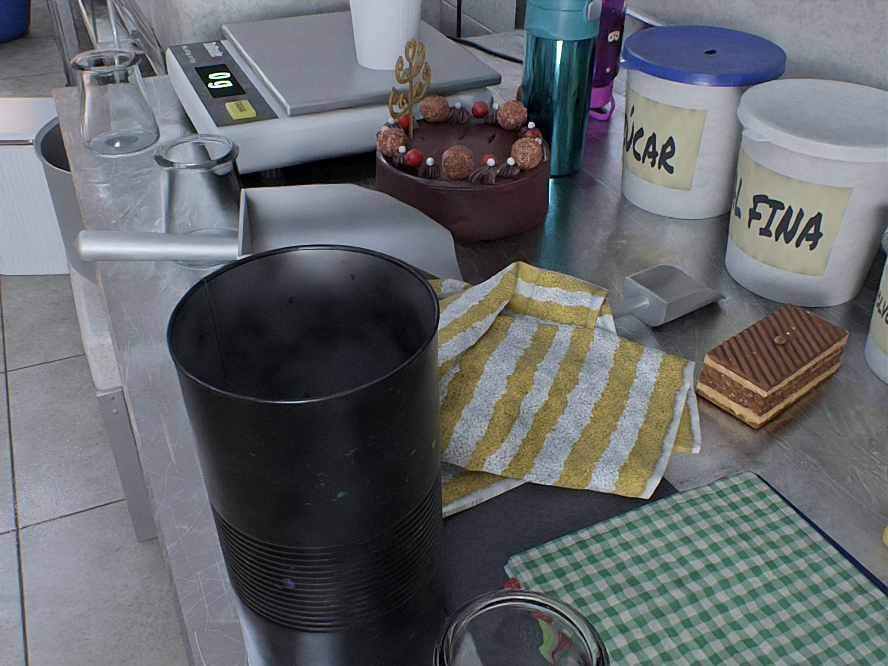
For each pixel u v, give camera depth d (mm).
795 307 644
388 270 367
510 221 786
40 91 3494
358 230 750
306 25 1041
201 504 523
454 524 509
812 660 437
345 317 392
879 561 495
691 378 620
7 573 1568
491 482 530
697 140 773
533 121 870
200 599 468
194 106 899
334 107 855
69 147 937
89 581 1556
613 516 515
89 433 1870
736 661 436
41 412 1923
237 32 1016
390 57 908
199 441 330
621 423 563
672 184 805
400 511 344
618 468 525
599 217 825
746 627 452
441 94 908
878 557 497
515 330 624
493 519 512
